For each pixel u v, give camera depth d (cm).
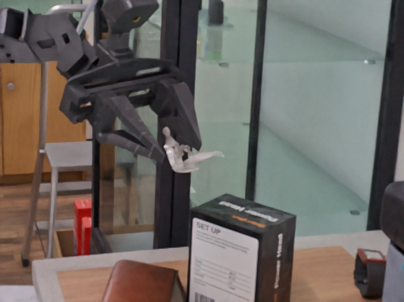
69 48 89.5
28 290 137.6
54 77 385.1
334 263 121.8
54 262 118.2
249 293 99.3
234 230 98.9
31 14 94.0
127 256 121.2
